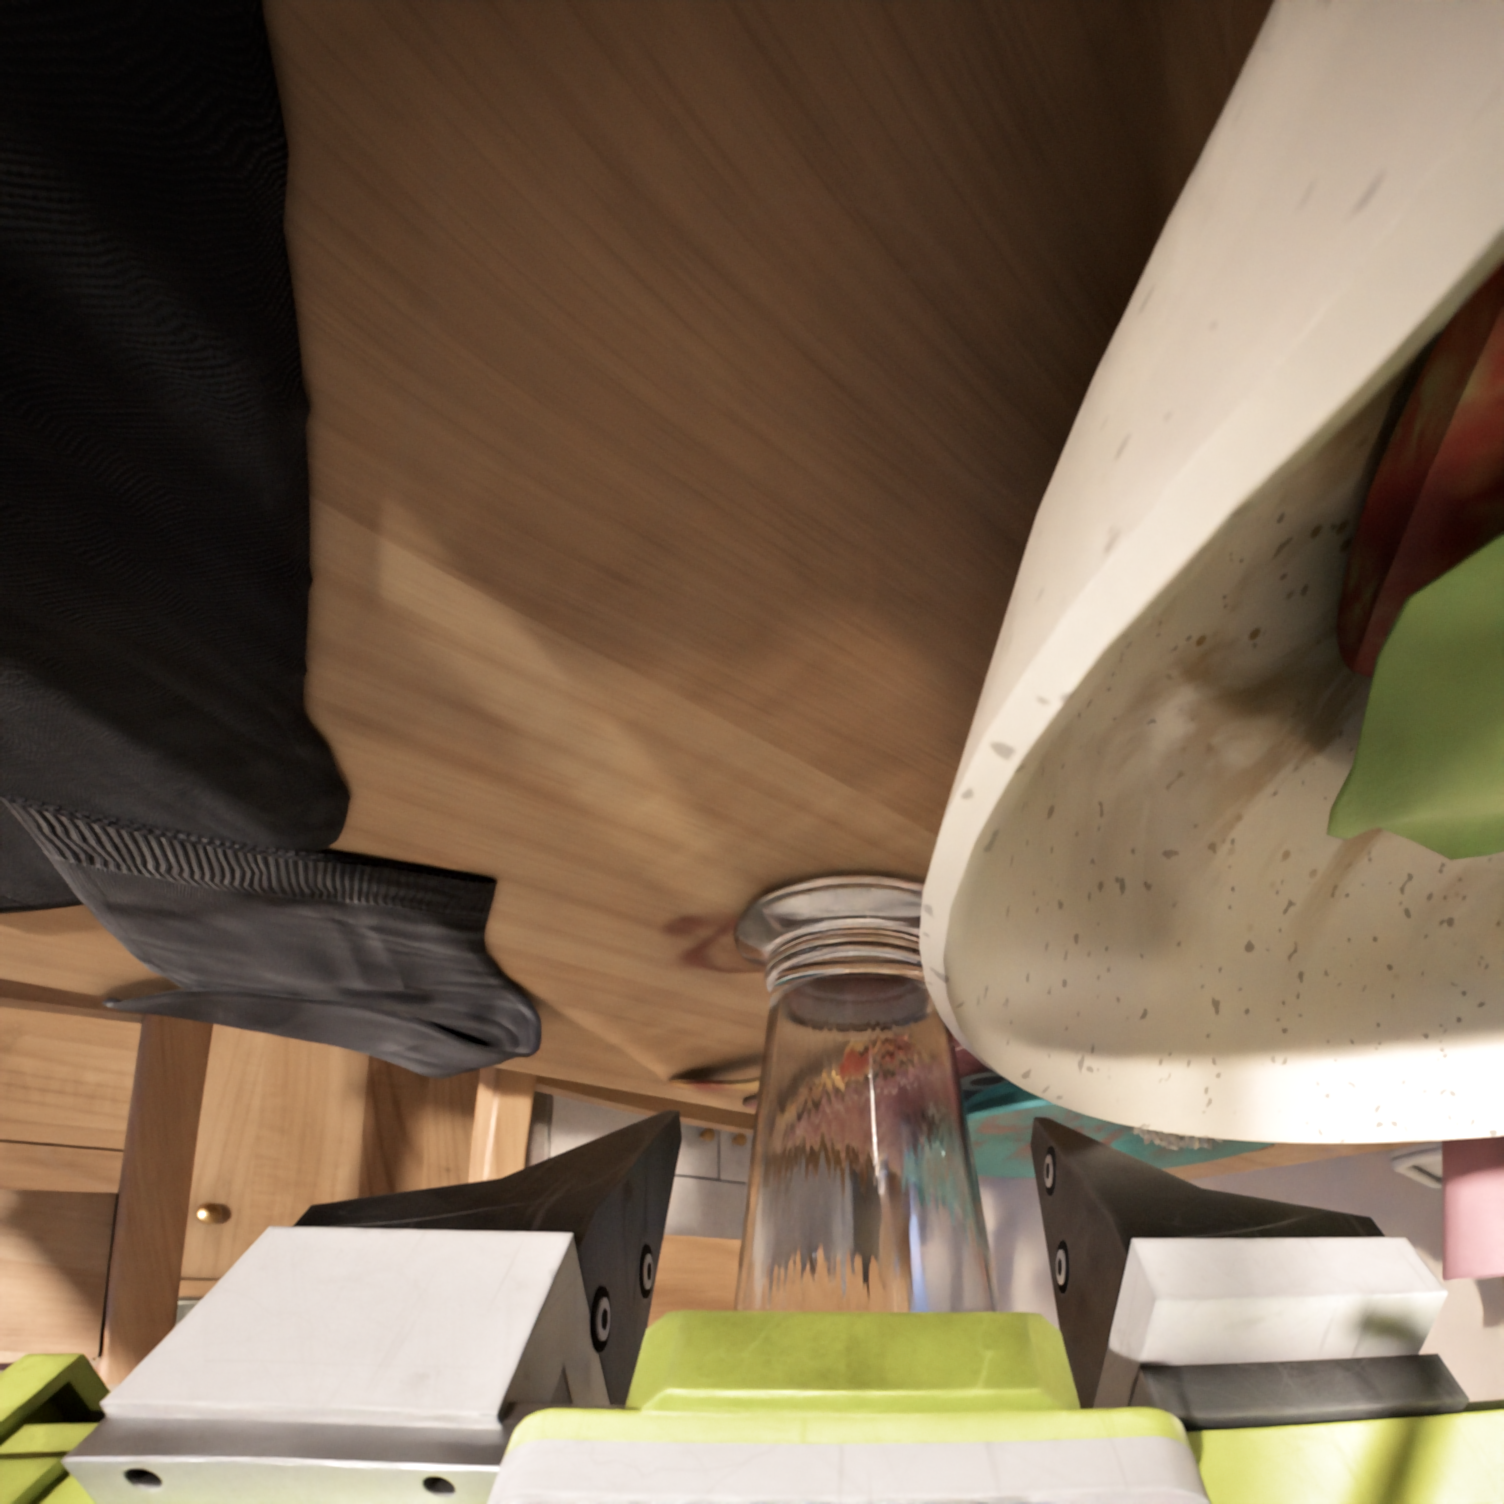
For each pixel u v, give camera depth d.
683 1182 1.821
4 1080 0.969
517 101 0.074
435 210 0.080
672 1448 0.062
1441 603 0.097
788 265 0.085
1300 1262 0.103
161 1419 0.072
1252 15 0.072
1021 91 0.074
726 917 0.241
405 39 0.072
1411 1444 0.093
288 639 0.125
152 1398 0.072
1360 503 0.105
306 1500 0.072
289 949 0.229
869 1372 0.067
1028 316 0.090
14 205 0.081
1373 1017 0.183
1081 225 0.083
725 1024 0.327
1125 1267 0.107
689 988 0.290
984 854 0.066
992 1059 0.117
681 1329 0.069
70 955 0.227
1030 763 0.054
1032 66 0.073
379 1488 0.072
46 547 0.110
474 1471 0.071
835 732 0.165
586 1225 0.103
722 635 0.137
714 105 0.074
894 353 0.093
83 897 0.190
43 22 0.072
